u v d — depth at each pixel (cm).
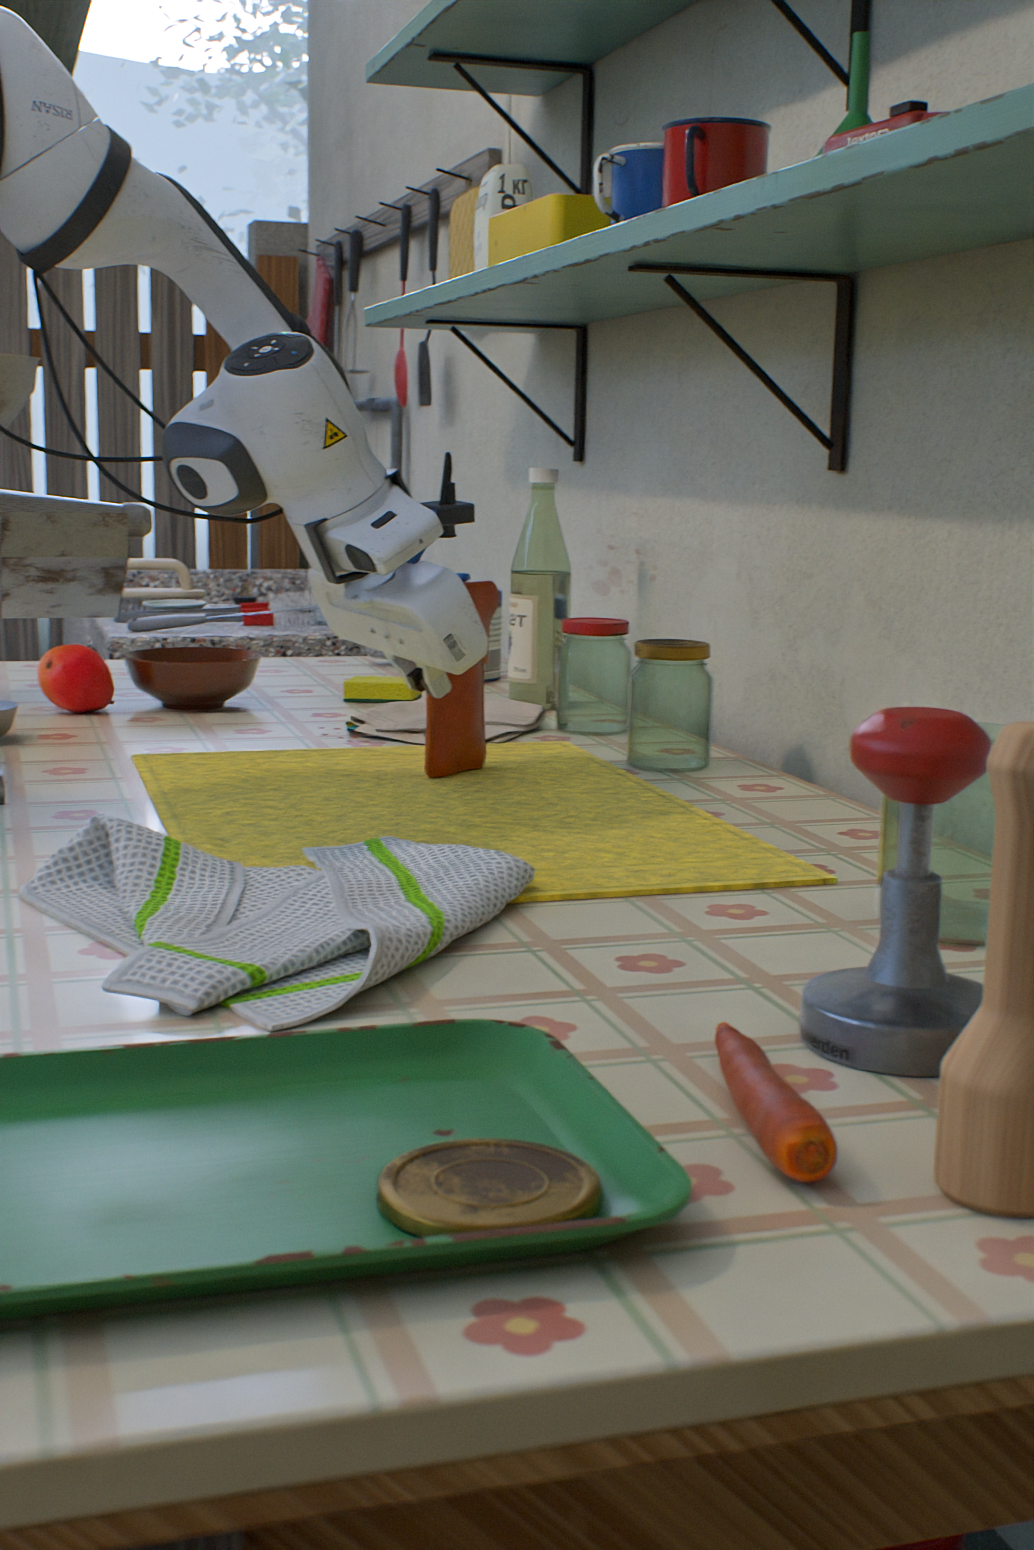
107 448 382.1
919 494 141.5
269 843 125.1
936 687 140.0
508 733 175.2
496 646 218.3
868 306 148.4
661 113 190.9
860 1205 67.5
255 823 131.7
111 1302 57.5
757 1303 59.5
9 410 180.5
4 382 176.8
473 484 268.1
